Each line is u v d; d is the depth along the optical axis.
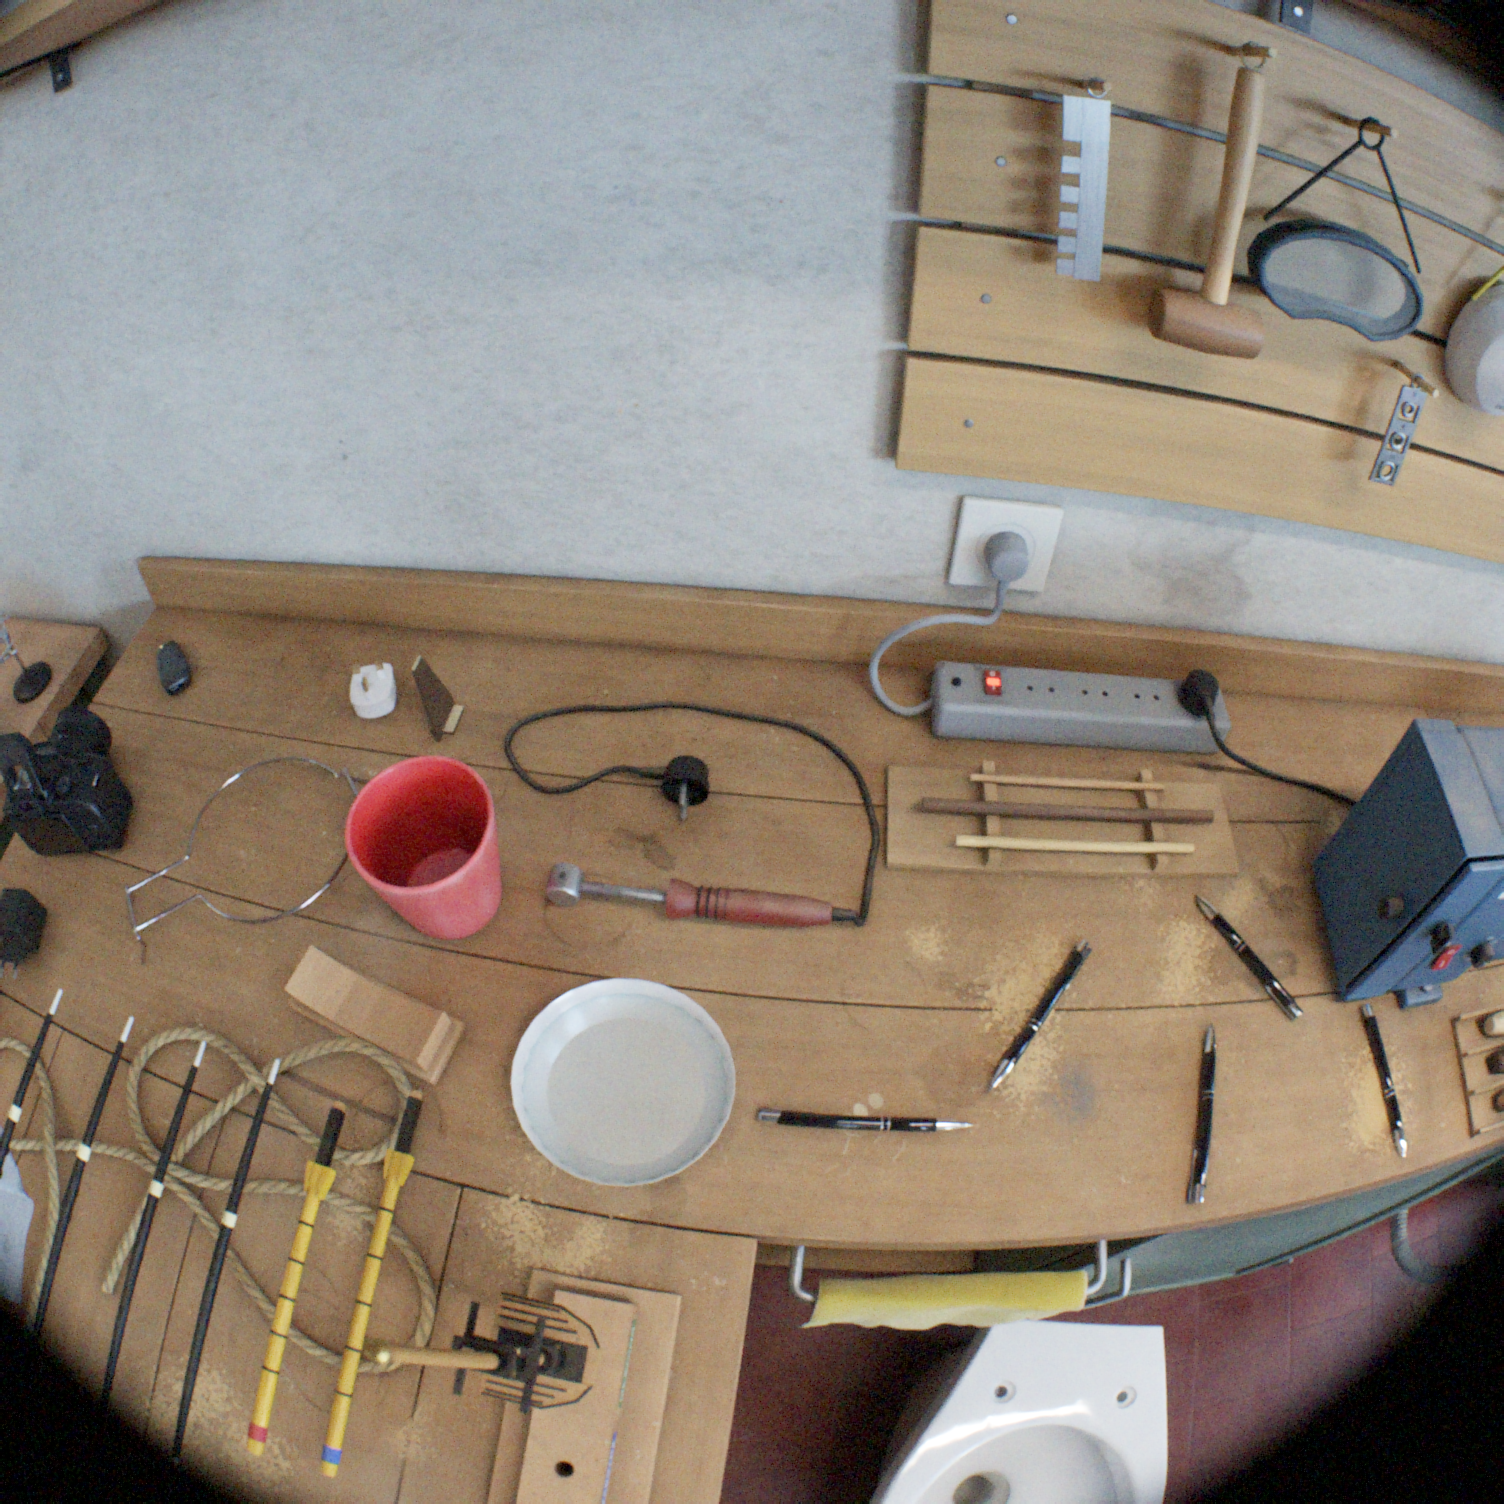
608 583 0.769
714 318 0.595
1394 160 0.383
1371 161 0.391
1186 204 0.457
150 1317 0.348
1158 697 0.686
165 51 0.451
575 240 0.564
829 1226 0.443
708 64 0.467
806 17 0.438
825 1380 0.942
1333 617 0.681
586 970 0.574
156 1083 0.481
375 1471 0.304
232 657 0.798
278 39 0.455
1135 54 0.397
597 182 0.532
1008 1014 0.539
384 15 0.448
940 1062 0.518
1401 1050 0.462
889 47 0.444
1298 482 0.577
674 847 0.647
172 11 0.427
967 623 0.729
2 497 0.798
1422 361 0.477
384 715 0.742
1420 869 0.425
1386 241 0.426
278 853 0.636
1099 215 0.454
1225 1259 0.700
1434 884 0.405
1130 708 0.679
